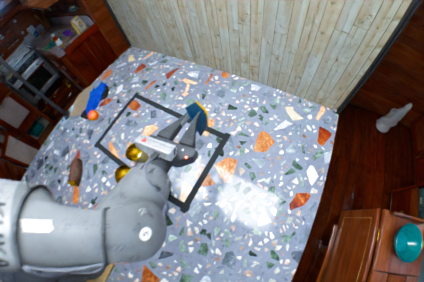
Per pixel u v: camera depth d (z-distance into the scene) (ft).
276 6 1.735
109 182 2.106
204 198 2.040
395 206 3.574
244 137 2.475
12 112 3.594
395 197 3.728
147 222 0.707
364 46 1.616
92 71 4.339
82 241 0.456
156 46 3.400
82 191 2.003
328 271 2.351
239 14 2.024
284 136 2.470
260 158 2.307
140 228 0.662
